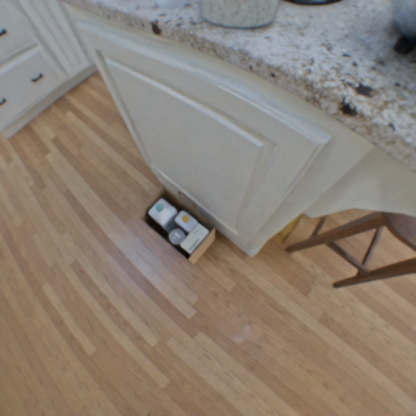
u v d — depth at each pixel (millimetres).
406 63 208
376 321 861
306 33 235
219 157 463
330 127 230
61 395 792
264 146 335
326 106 203
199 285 980
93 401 783
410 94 186
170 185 1066
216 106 328
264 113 268
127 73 441
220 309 934
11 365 841
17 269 1025
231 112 315
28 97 1312
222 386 800
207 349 867
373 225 492
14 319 922
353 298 911
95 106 1485
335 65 206
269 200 447
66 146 1346
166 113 473
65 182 1230
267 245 1038
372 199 279
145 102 503
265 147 337
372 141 191
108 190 1191
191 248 853
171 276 1000
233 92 280
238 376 814
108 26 363
